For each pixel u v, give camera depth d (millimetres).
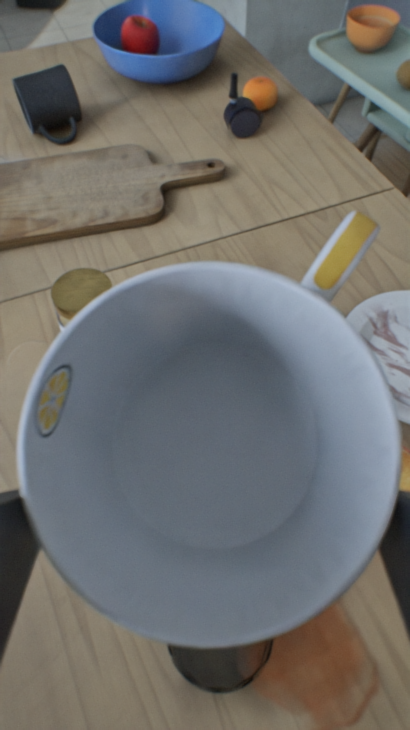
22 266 715
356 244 118
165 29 1054
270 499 183
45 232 729
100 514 145
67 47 1078
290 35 2031
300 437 185
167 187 802
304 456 184
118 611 104
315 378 156
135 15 976
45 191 780
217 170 808
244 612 114
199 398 188
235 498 184
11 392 599
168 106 947
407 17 1699
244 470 185
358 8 1101
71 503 128
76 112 872
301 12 1977
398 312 649
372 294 683
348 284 694
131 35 965
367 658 445
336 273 119
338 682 435
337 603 470
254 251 731
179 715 422
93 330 120
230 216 773
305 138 888
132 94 971
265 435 186
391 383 599
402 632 456
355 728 417
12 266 716
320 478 167
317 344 132
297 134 895
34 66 1033
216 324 160
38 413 113
